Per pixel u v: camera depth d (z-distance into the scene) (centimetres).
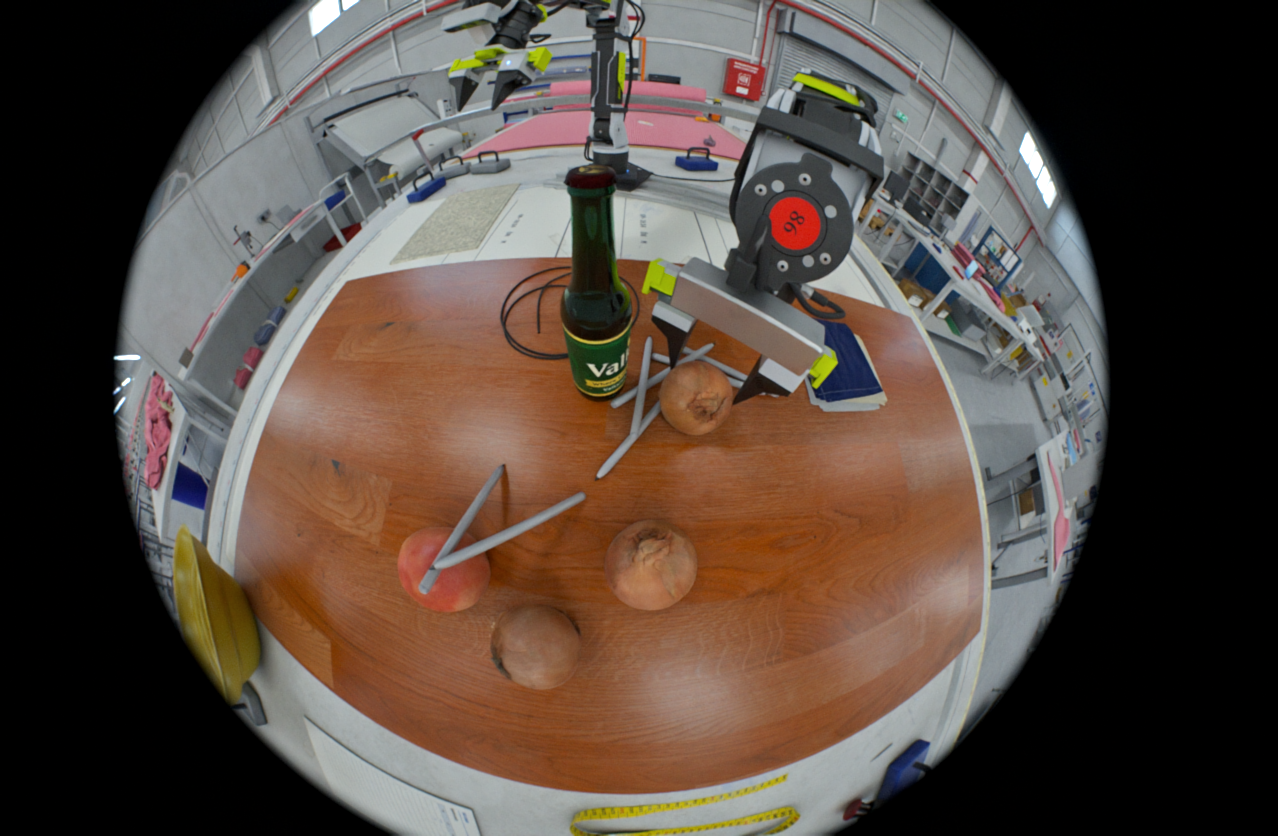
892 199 132.6
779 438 28.9
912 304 149.8
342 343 36.3
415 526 23.2
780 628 18.3
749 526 24.1
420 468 26.5
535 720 13.7
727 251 47.8
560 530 24.2
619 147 54.4
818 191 8.9
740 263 12.4
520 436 28.9
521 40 18.6
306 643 11.6
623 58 33.9
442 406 30.5
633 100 63.6
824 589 19.7
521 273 43.0
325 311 41.5
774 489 25.9
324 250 197.9
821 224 9.7
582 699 15.4
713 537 23.8
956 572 15.3
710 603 20.4
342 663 12.2
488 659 17.0
